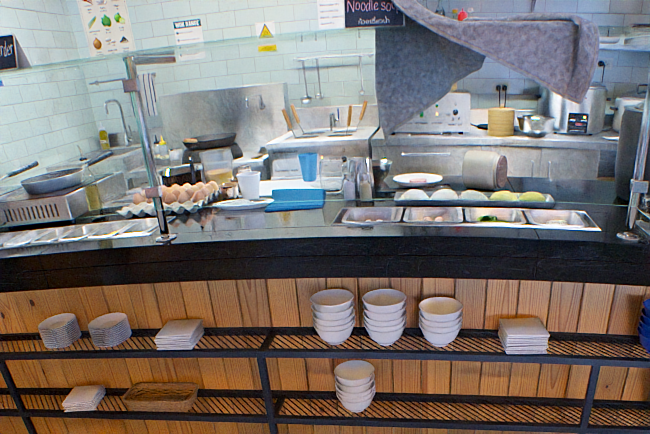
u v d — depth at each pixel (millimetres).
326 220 1478
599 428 1630
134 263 1437
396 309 1509
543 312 1603
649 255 1273
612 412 1782
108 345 1668
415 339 1707
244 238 1380
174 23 3195
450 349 1715
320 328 1561
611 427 1631
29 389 1979
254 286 1654
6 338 1836
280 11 3117
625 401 1742
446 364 1748
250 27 3188
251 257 1399
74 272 1467
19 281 1499
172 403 1761
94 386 1897
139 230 1615
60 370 1926
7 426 2135
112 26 3225
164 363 1860
